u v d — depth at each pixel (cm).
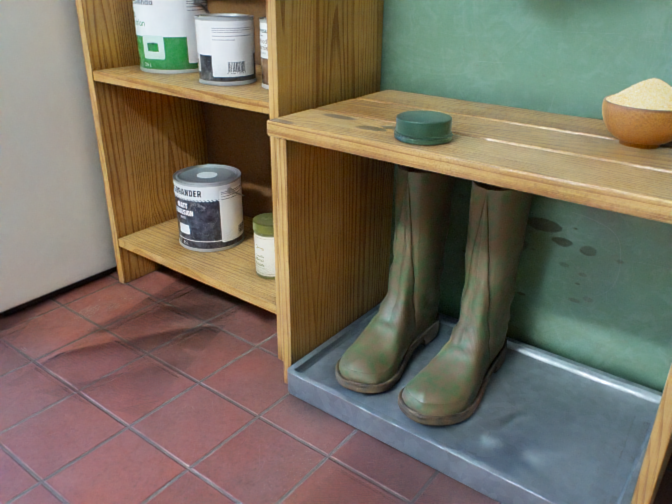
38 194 130.3
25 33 119.5
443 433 96.3
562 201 105.6
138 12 121.6
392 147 80.3
